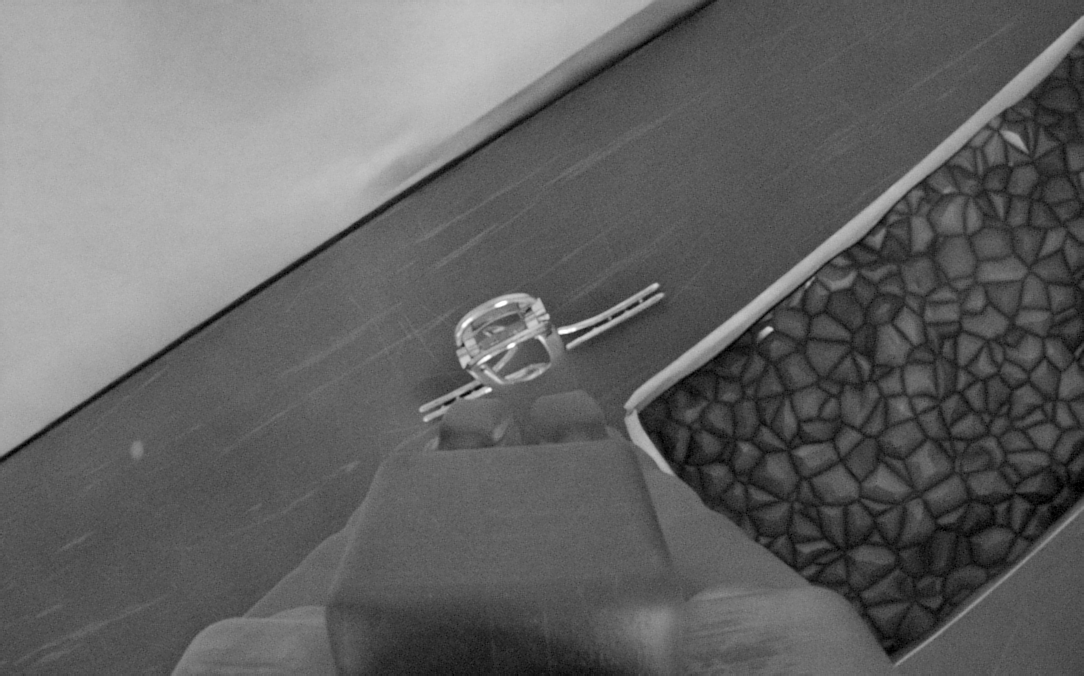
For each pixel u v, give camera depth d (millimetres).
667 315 317
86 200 286
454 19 306
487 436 183
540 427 188
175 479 357
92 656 334
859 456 247
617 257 333
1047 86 273
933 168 268
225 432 358
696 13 367
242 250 359
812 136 326
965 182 265
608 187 346
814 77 335
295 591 125
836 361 263
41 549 365
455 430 185
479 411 187
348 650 65
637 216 337
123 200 296
